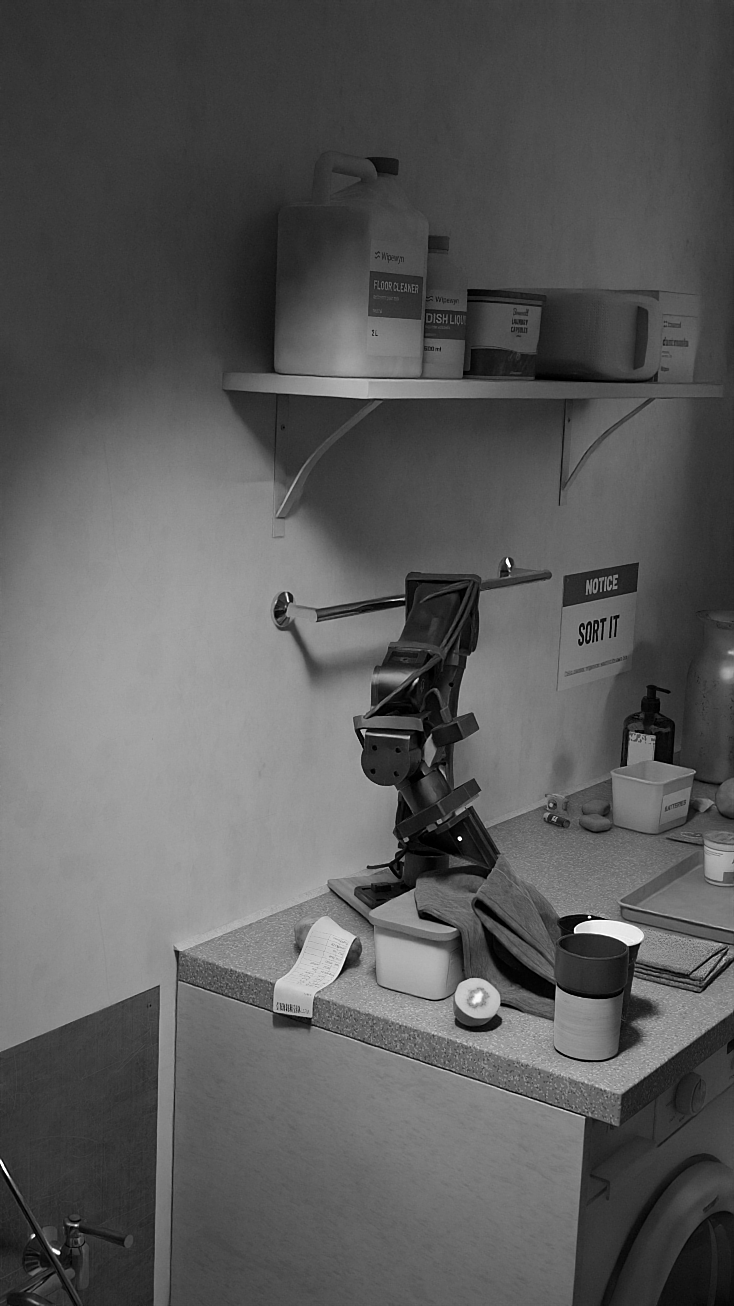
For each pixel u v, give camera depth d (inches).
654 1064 71.24
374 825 95.71
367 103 86.03
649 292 101.15
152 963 81.22
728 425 128.99
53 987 75.75
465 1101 73.02
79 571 73.54
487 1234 73.18
